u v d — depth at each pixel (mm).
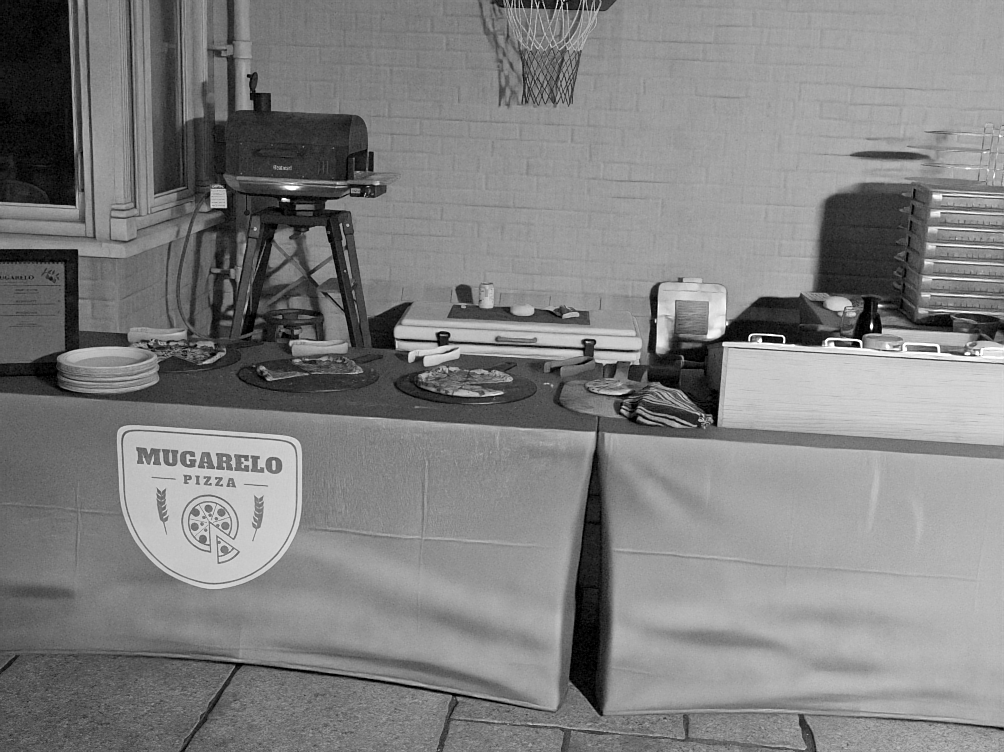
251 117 4867
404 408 3258
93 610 3331
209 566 3297
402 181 5765
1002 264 4553
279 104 5745
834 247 5634
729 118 5554
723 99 5540
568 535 3217
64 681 3317
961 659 3132
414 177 5756
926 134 5485
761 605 3172
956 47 5390
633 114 5593
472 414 3228
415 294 5852
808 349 3129
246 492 3257
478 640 3258
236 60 5600
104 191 4717
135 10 4896
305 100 5728
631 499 3162
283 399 3297
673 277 5738
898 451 3057
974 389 3114
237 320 5016
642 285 5762
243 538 3279
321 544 3264
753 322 5698
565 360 3743
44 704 3198
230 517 3276
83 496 3307
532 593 3243
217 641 3290
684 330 5657
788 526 3128
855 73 5457
